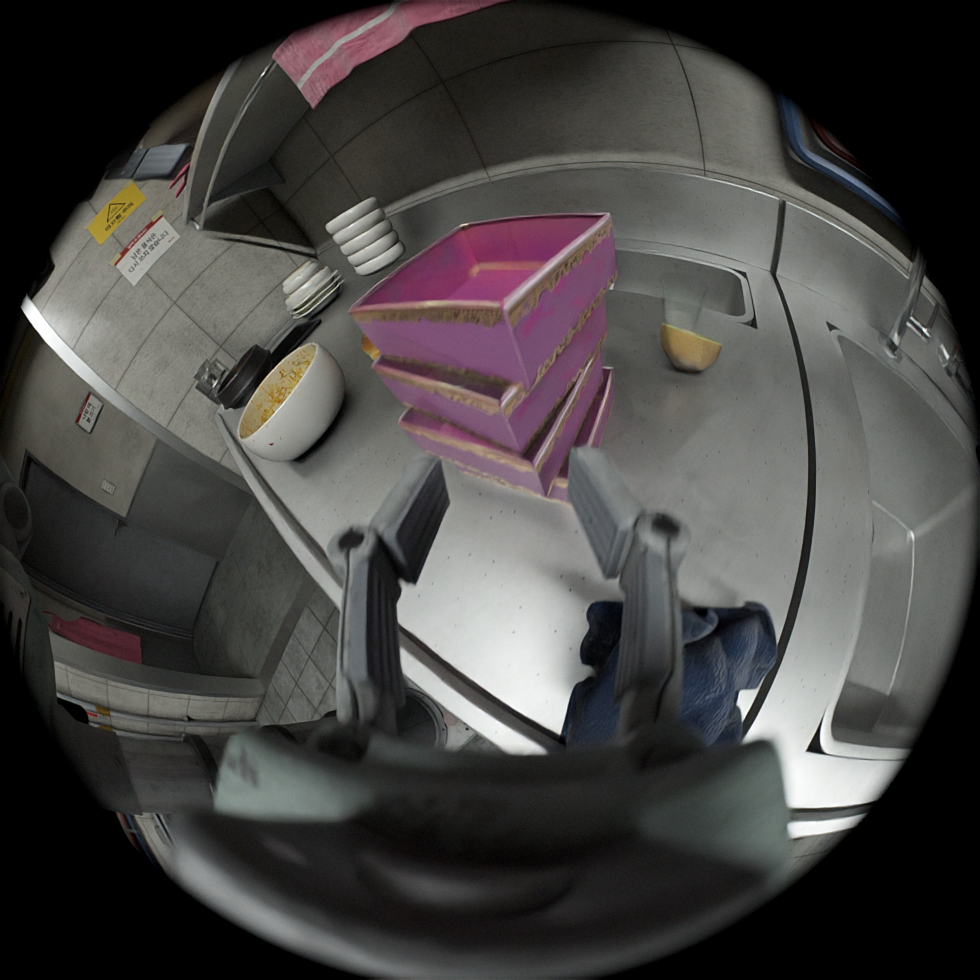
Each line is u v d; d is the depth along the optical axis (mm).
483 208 419
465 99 184
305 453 355
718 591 143
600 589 173
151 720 453
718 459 175
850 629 79
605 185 275
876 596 175
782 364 177
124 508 1001
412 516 82
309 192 467
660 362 227
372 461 294
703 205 212
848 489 114
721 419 185
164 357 478
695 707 90
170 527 1380
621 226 335
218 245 443
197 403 641
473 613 194
